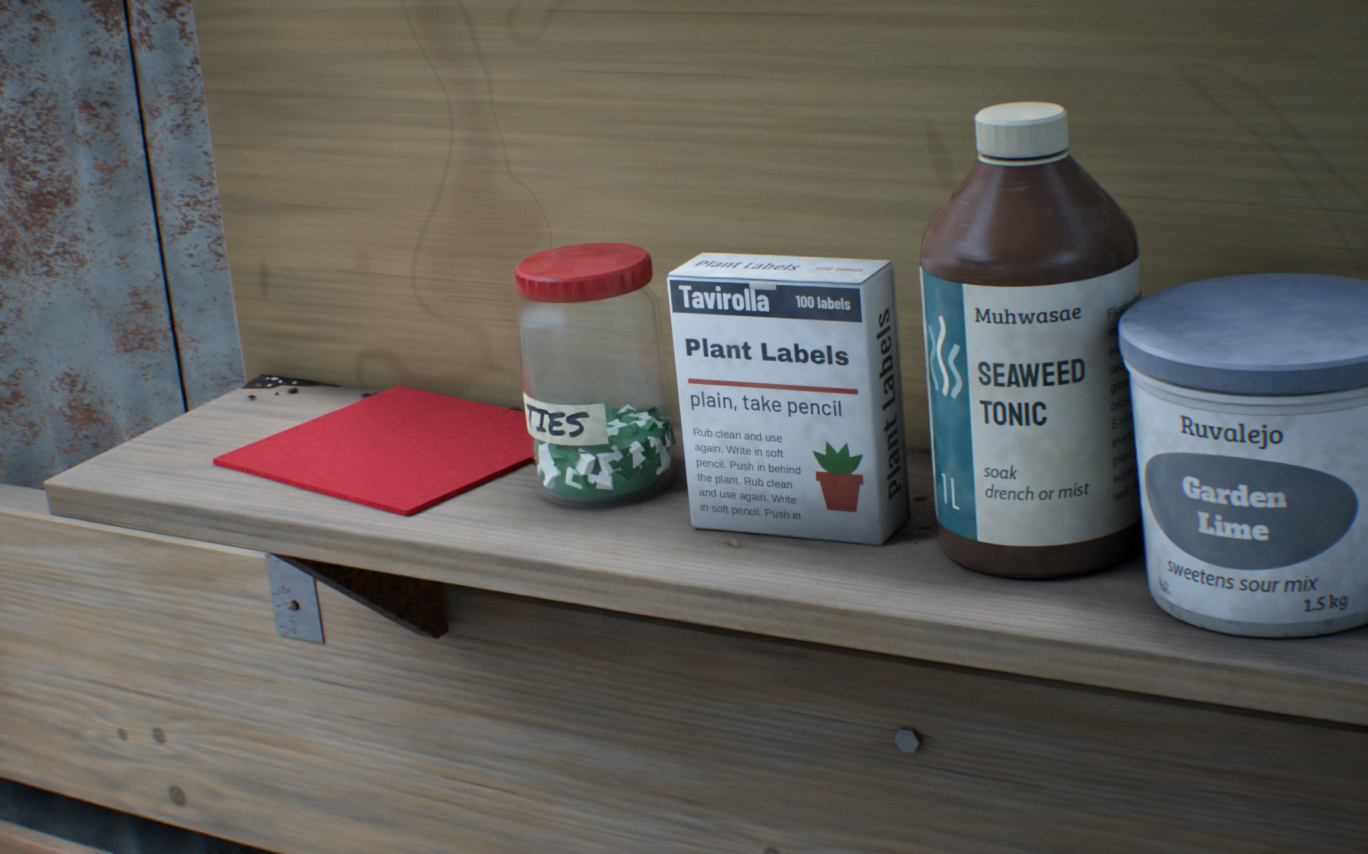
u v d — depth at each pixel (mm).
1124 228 1117
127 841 2016
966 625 1110
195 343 1755
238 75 1512
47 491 1422
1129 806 1340
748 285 1191
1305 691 1027
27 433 1906
